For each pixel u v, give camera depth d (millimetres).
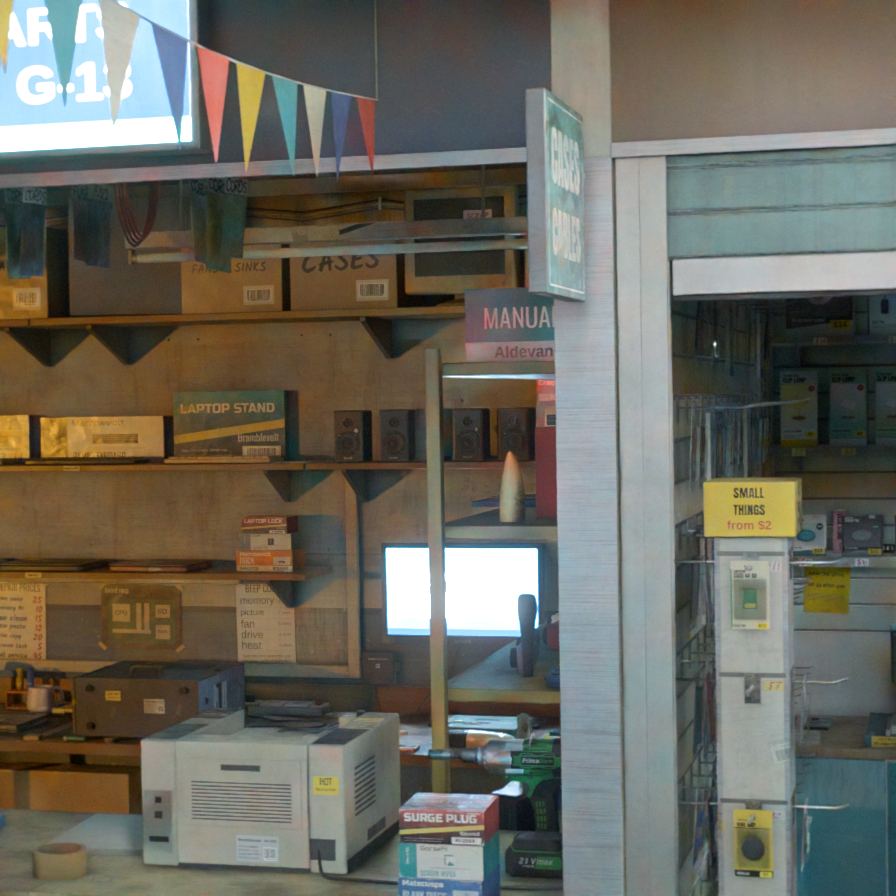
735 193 3054
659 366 3084
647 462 3094
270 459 6144
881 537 5615
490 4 3119
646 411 3092
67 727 6106
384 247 5246
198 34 3193
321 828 3485
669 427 3086
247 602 6408
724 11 3021
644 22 3054
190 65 3194
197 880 3471
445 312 5827
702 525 3919
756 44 3009
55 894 3397
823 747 5383
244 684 6222
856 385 5617
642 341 3090
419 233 5200
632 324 3093
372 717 3773
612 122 3073
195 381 6435
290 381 6347
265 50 3222
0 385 6625
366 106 3093
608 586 3096
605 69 3073
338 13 3187
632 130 3065
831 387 5637
